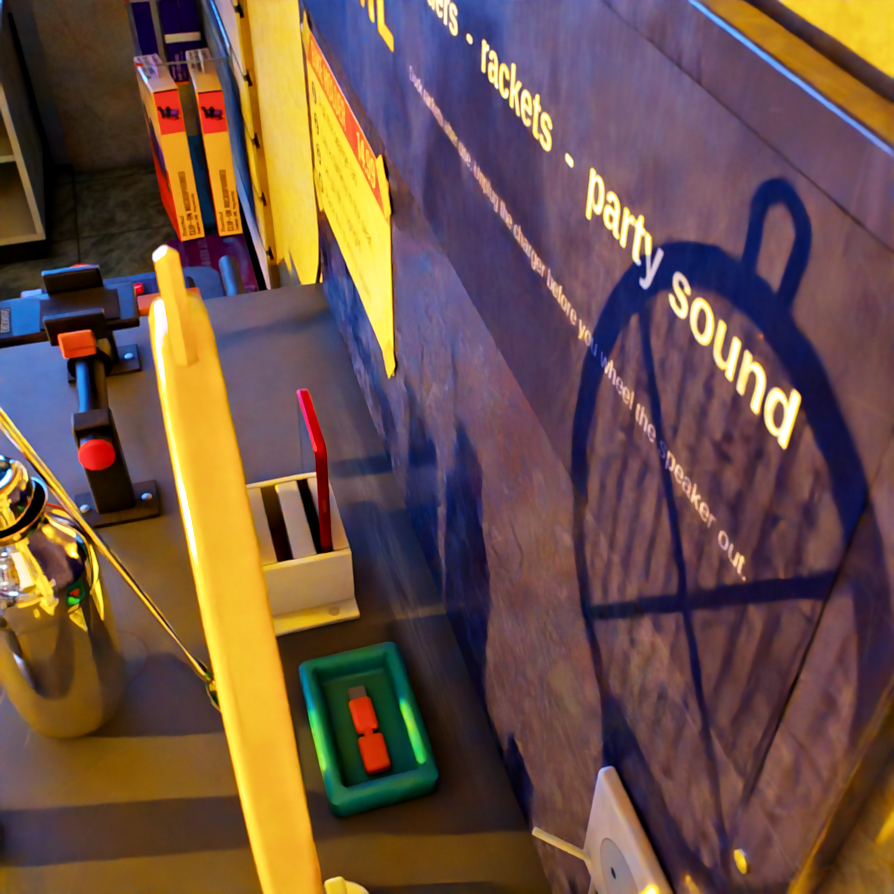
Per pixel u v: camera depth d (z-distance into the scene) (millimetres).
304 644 796
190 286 1461
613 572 438
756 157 274
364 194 803
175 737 736
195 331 291
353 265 915
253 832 289
